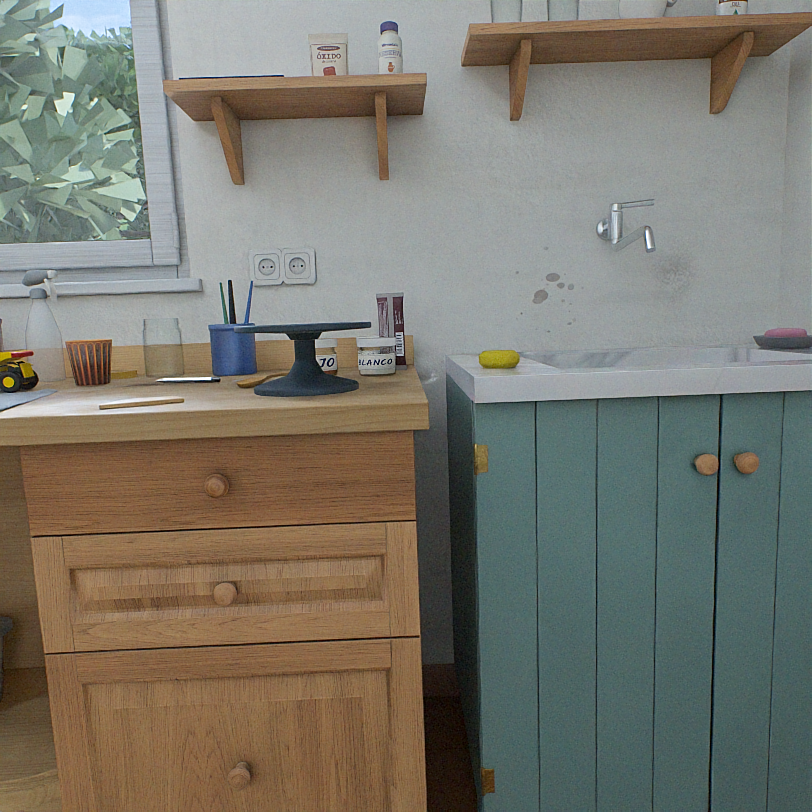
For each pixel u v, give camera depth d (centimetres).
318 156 149.9
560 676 108.0
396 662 98.0
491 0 146.1
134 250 157.1
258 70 147.1
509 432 102.1
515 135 150.2
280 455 93.2
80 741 98.6
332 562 96.4
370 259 153.4
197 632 96.7
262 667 97.7
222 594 92.5
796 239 149.0
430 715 160.6
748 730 110.1
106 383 129.9
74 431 87.3
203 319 154.5
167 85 128.3
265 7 145.3
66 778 99.4
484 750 109.6
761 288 156.3
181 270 160.1
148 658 97.1
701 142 151.3
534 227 153.2
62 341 154.5
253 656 97.4
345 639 97.9
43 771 115.1
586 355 143.4
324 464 93.5
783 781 111.6
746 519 104.9
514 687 108.1
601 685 108.4
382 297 137.4
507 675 107.8
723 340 157.9
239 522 94.4
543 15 146.7
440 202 151.9
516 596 105.9
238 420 87.5
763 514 104.9
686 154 151.6
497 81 148.5
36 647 161.6
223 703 98.4
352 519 94.8
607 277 155.2
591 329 156.8
